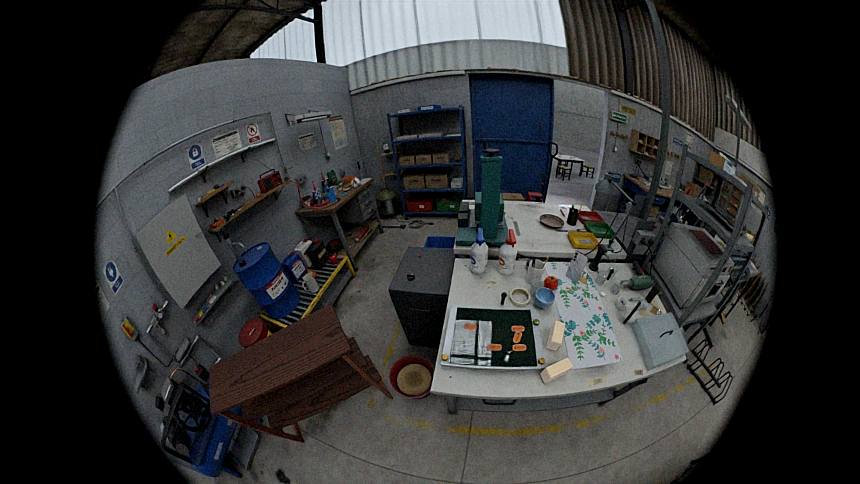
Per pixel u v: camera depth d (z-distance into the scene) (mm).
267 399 644
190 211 679
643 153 1918
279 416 732
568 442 709
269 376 560
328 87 2024
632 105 1655
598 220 1208
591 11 918
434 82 2297
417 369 1183
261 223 1494
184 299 617
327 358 663
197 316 741
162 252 458
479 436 895
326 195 2167
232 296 1158
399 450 845
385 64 2225
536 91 2216
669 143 1665
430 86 2342
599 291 782
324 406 852
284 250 1808
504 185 3254
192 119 536
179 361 448
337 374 829
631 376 422
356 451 814
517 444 803
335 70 2032
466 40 1856
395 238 2839
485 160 832
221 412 356
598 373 488
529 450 748
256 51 1783
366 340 1565
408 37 1902
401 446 869
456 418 1017
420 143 2907
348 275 2115
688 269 481
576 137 9348
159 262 430
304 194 2047
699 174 1503
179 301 571
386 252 2584
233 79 743
